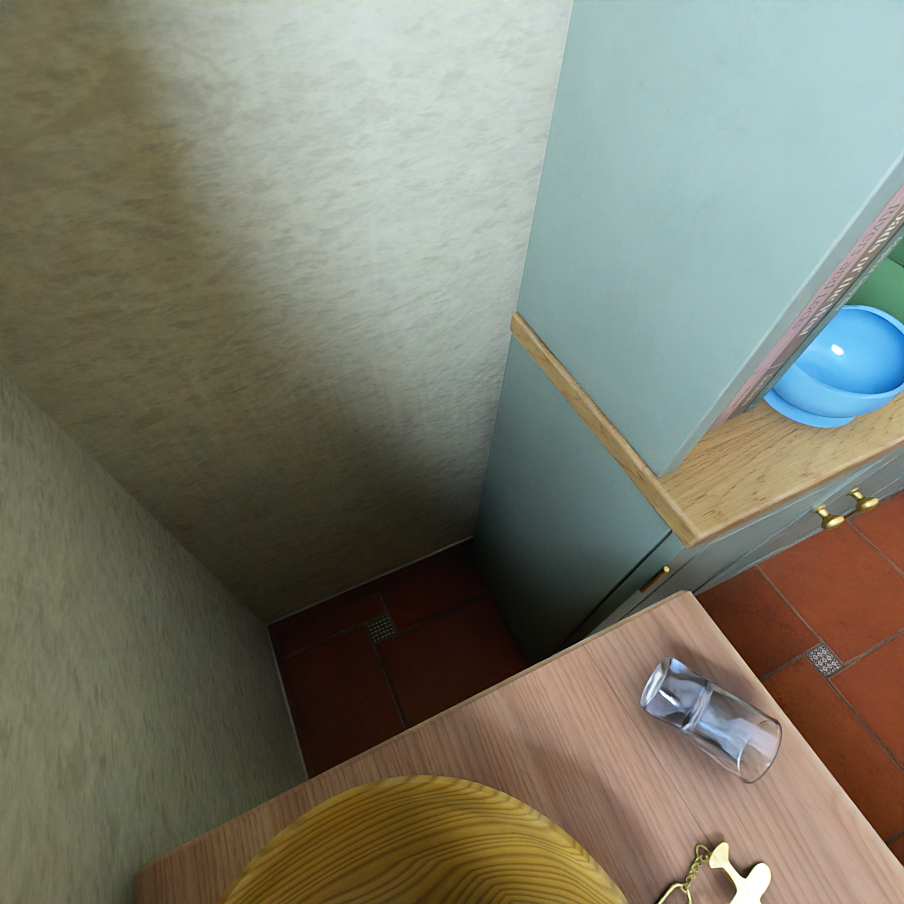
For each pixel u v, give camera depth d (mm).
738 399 466
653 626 392
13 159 315
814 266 278
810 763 340
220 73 325
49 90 297
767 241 297
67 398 460
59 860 279
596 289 454
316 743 1026
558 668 376
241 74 330
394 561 1115
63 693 337
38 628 336
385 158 412
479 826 276
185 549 726
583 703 362
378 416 679
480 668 1105
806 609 1173
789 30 250
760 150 283
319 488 756
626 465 497
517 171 474
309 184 403
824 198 262
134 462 557
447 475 900
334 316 516
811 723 1040
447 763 342
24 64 285
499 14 366
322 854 271
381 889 287
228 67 324
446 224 487
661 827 321
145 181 354
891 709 1053
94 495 497
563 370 549
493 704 362
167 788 423
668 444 439
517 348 635
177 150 347
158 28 296
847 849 314
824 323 414
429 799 275
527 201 506
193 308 444
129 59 301
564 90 404
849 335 518
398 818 279
